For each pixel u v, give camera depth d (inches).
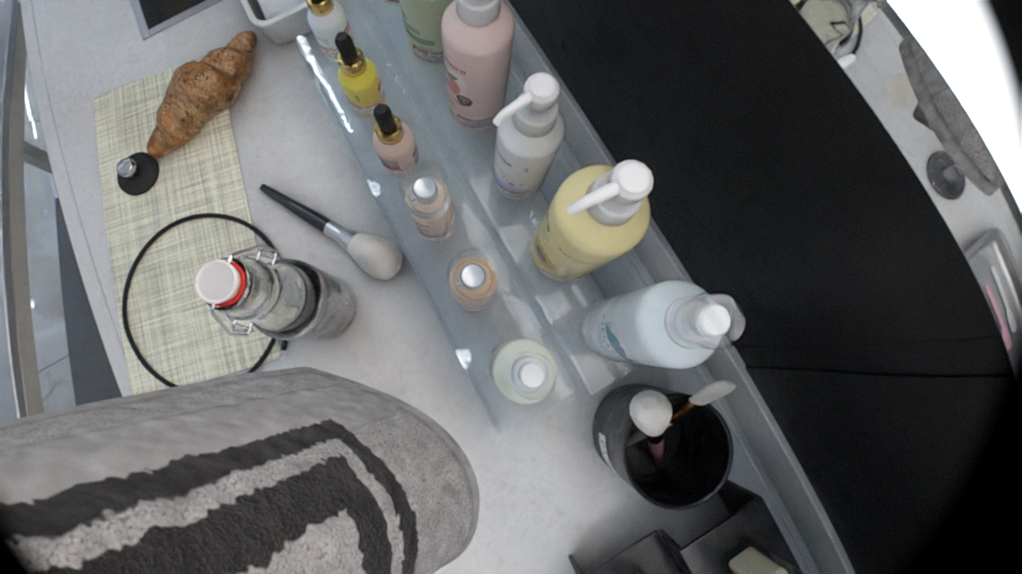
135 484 4.40
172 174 19.17
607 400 16.65
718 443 14.02
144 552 3.76
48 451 4.34
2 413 20.36
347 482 6.79
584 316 14.21
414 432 9.31
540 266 13.98
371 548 6.34
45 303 51.10
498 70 12.49
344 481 6.76
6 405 20.46
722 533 12.98
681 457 16.03
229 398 7.80
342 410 8.86
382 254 16.99
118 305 17.94
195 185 19.06
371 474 7.35
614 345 11.19
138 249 18.46
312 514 5.81
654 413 12.07
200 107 18.47
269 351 17.44
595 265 11.27
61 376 49.24
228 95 19.26
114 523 3.79
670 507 12.98
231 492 5.17
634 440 15.27
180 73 18.19
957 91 4.66
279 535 5.16
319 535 5.66
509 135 11.60
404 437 8.94
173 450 5.32
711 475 13.76
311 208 18.40
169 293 18.06
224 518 4.77
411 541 7.26
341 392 9.90
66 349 49.93
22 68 26.41
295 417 7.77
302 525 5.55
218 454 5.69
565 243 10.43
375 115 13.50
